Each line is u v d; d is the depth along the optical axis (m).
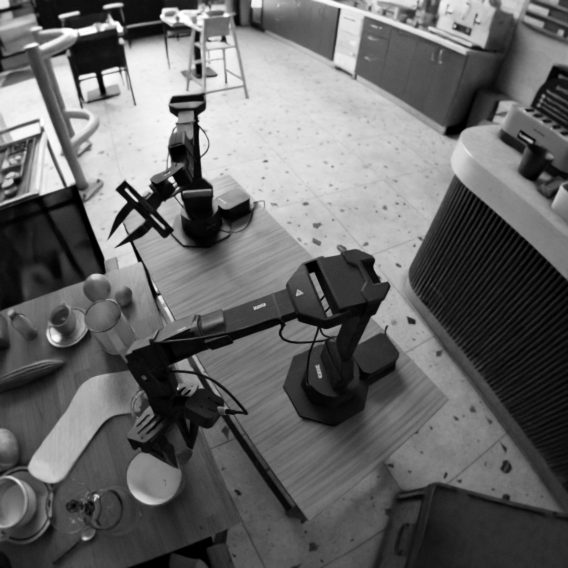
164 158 2.514
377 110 3.348
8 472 0.497
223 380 0.809
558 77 1.047
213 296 0.966
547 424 1.097
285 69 4.040
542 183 0.958
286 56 4.463
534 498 1.114
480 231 1.197
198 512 0.520
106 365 0.686
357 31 3.495
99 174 2.361
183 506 0.524
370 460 0.701
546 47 2.222
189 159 0.724
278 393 0.797
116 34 2.525
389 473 1.214
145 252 1.057
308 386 0.733
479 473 1.202
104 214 2.074
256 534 1.051
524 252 1.034
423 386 0.822
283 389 0.804
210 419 0.438
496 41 2.460
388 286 0.454
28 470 0.508
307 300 0.454
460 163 1.147
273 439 0.725
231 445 1.263
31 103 3.342
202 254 1.065
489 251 1.176
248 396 0.787
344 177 2.462
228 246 1.093
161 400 0.472
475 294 1.306
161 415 0.486
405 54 3.035
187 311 0.928
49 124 2.938
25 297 1.023
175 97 0.833
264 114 3.081
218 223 1.113
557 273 0.936
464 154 1.115
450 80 2.712
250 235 1.130
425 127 3.194
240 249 1.088
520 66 2.523
